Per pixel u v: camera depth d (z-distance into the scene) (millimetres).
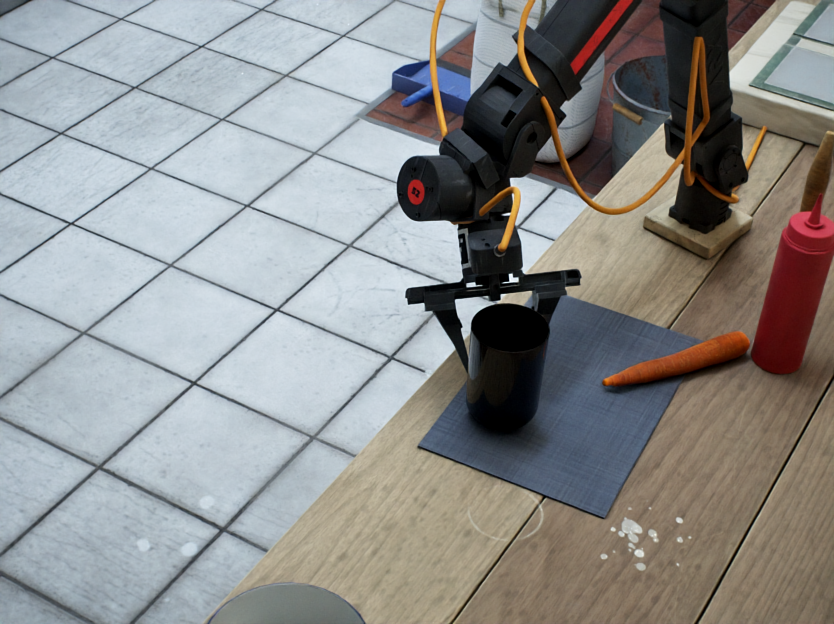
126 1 4054
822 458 1350
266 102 3639
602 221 1652
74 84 3663
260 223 3206
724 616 1190
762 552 1250
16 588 2336
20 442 2608
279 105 3630
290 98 3661
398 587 1198
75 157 3386
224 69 3766
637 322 1500
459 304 3005
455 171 1307
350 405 2735
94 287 2988
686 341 1478
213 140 3479
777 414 1398
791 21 1992
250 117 3575
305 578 1200
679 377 1431
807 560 1245
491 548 1238
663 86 3415
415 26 4020
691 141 1473
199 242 3136
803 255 1353
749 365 1456
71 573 2368
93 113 3552
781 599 1208
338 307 2976
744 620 1188
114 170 3350
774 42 1938
